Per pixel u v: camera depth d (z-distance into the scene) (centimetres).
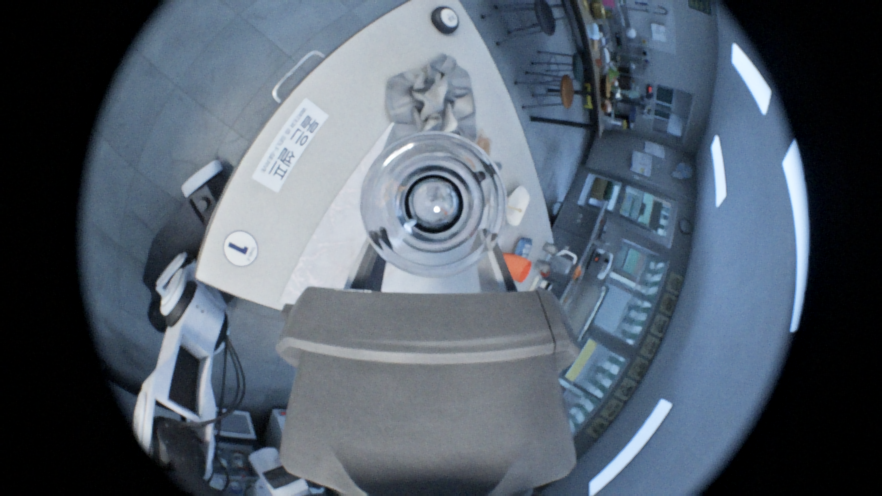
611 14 72.7
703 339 93.0
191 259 41.2
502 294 7.1
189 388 14.7
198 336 22.8
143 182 26.6
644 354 200.1
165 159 34.2
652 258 250.9
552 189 307.1
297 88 21.6
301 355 5.3
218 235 20.5
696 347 99.6
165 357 12.4
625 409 175.1
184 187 38.6
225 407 72.1
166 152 33.6
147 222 32.3
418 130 37.1
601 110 137.3
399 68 30.2
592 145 391.4
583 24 73.5
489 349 5.6
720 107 91.9
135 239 26.6
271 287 29.0
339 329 5.8
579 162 380.3
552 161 273.3
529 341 5.7
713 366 56.8
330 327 5.8
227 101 48.2
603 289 249.8
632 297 252.3
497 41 128.9
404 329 6.0
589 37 82.3
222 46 32.7
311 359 5.0
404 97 33.3
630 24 135.5
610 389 208.0
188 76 27.4
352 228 36.6
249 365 87.9
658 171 282.9
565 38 196.6
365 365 5.2
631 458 77.3
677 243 226.6
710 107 124.5
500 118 52.6
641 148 318.4
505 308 6.7
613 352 236.7
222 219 20.5
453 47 34.5
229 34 31.6
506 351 5.5
